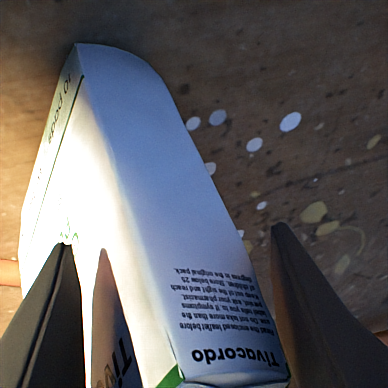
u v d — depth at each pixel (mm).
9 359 81
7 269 194
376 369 75
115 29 152
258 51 170
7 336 85
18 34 146
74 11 146
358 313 301
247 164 201
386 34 179
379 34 178
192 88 172
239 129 189
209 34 161
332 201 229
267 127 192
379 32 178
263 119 189
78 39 151
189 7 154
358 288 283
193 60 166
